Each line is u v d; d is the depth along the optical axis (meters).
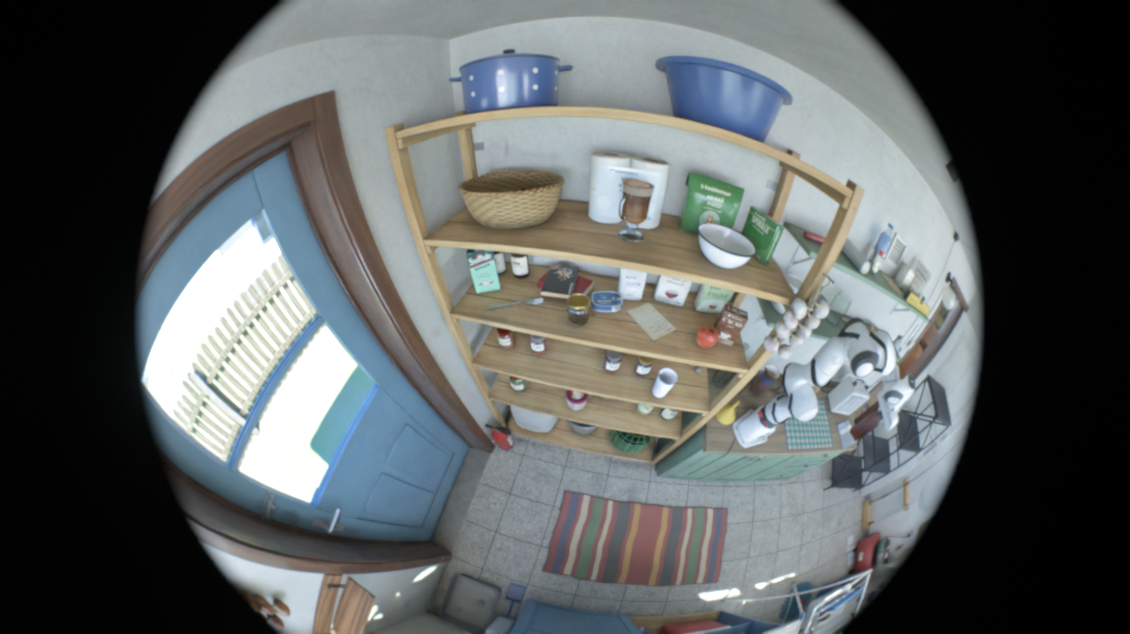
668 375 0.953
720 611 0.628
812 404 0.618
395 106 0.444
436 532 1.213
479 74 0.368
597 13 0.345
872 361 0.369
